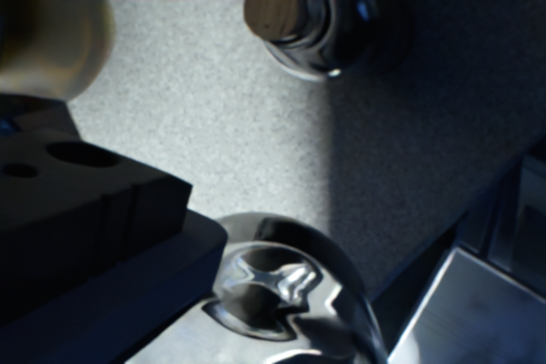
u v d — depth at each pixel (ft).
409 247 0.788
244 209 0.907
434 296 1.203
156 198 0.166
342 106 0.760
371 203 0.794
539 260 2.486
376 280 0.835
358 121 0.757
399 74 0.700
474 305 1.160
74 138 0.177
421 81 0.688
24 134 0.171
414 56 0.679
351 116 0.759
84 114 0.997
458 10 0.624
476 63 0.640
